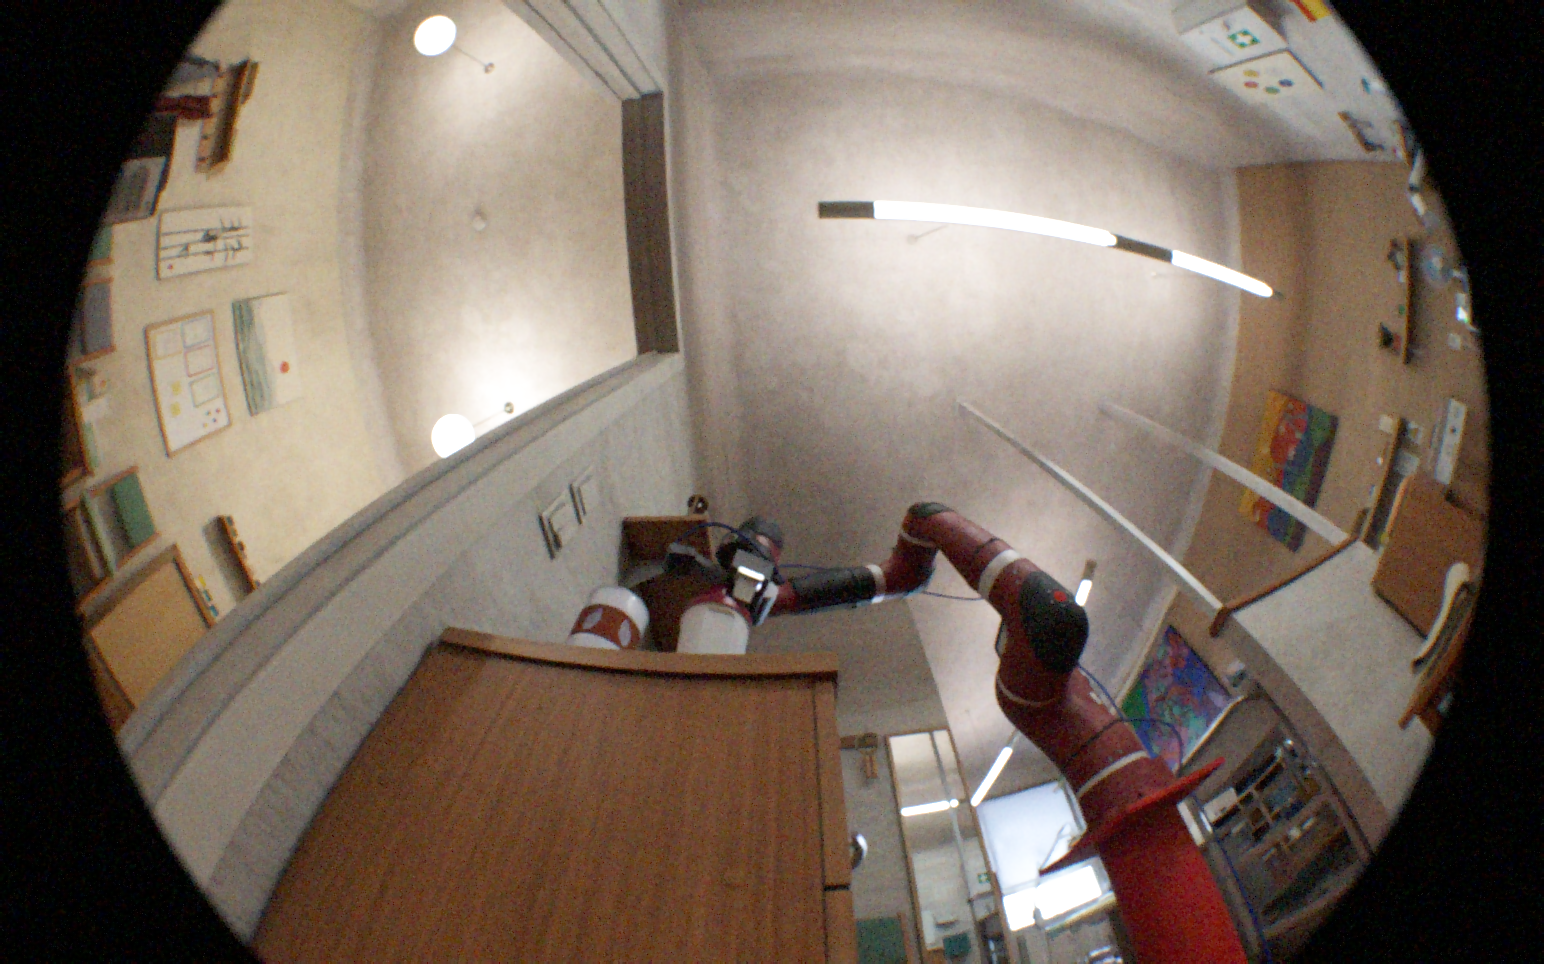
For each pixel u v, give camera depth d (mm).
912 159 2058
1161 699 2857
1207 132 1342
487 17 1512
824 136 2029
